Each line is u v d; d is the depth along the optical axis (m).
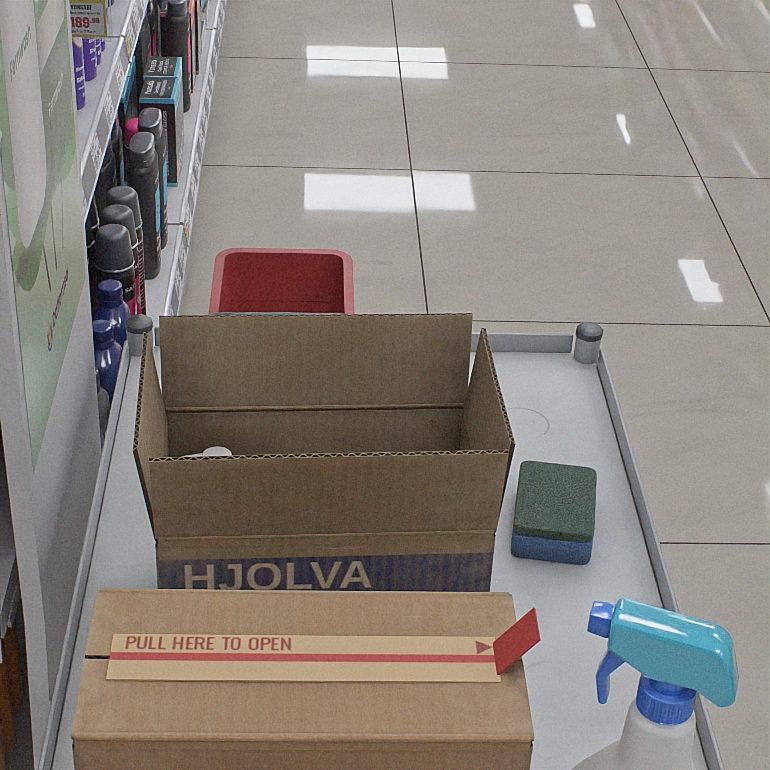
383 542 1.029
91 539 1.223
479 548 1.039
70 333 1.329
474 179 3.106
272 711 0.815
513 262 2.817
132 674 0.832
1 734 1.451
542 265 2.811
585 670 1.134
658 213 3.011
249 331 1.114
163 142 2.318
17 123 1.070
